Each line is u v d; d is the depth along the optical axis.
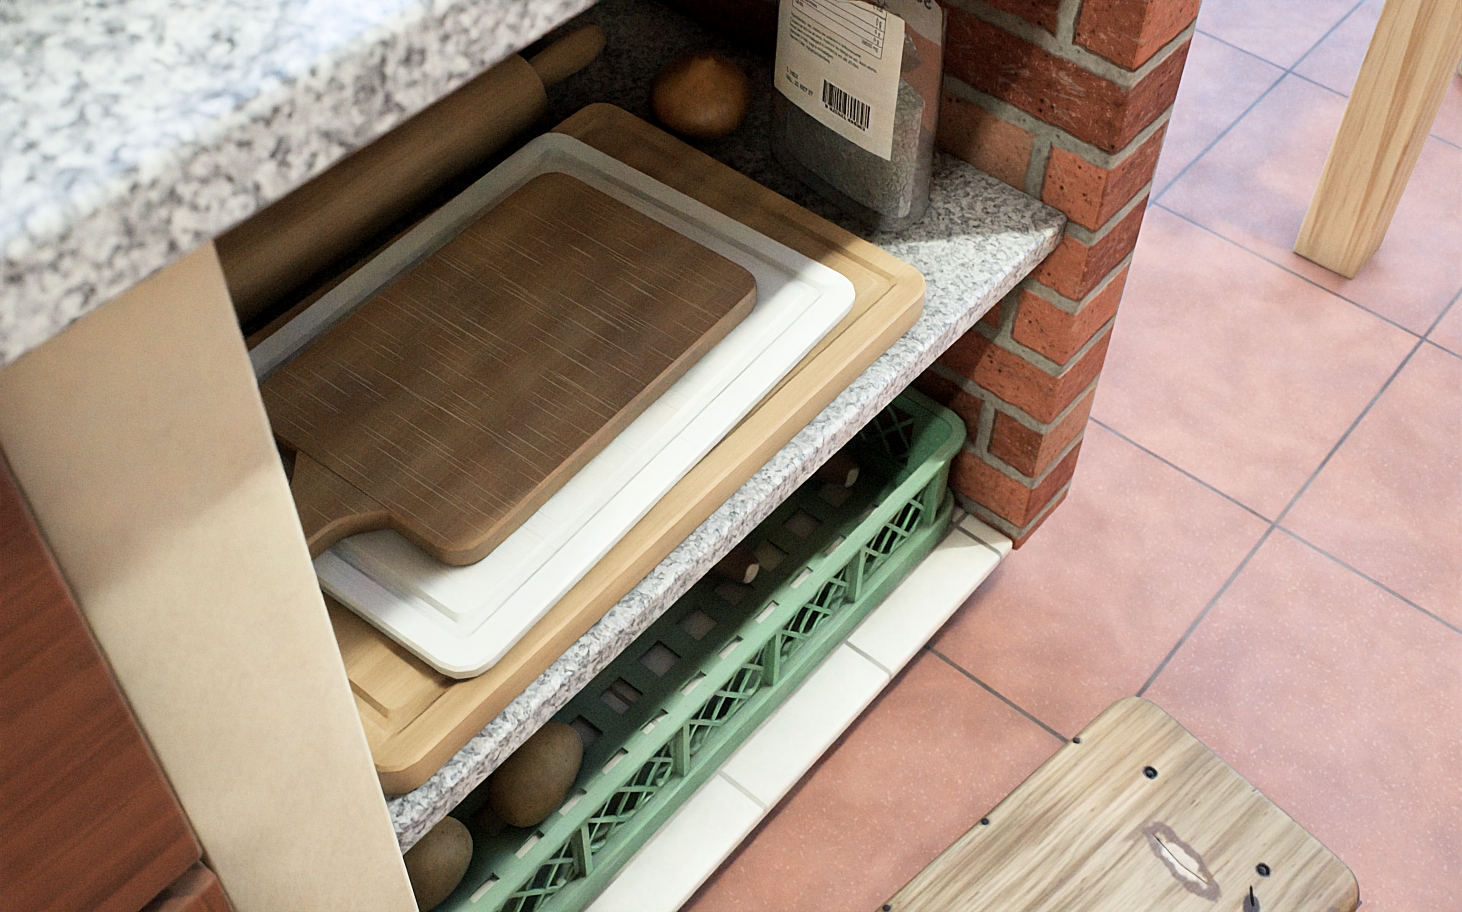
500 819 1.121
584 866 1.054
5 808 0.465
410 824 0.756
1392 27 1.479
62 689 0.458
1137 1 0.917
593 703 1.177
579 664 0.814
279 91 0.370
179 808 0.535
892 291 0.958
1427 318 1.640
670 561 0.855
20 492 0.436
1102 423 1.535
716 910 1.205
